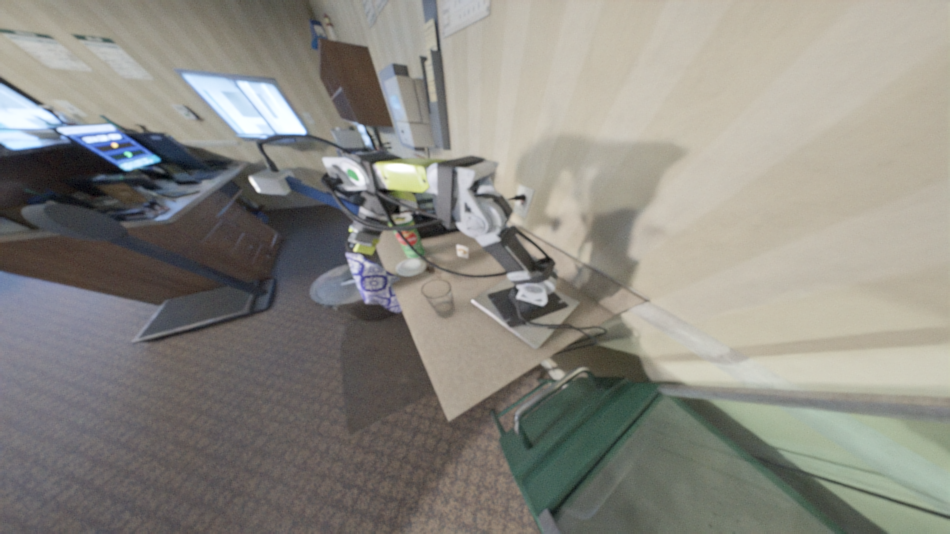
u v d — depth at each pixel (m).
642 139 0.270
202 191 1.294
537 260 0.344
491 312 0.420
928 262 0.159
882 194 0.161
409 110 0.684
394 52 0.758
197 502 0.658
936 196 0.146
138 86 1.514
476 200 0.214
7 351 1.021
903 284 0.172
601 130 0.306
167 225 0.991
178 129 1.754
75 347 1.052
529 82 0.365
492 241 0.271
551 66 0.321
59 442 0.759
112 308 1.259
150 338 1.065
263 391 0.924
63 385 0.910
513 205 0.596
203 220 1.191
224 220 1.348
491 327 0.404
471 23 0.405
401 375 1.007
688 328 0.334
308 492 0.685
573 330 0.406
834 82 0.156
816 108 0.166
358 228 0.331
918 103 0.137
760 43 0.172
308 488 0.693
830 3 0.144
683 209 0.270
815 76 0.160
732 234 0.243
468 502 0.682
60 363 0.985
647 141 0.267
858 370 0.214
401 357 1.082
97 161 1.375
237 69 1.649
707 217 0.254
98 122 1.557
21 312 1.209
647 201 0.301
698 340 0.325
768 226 0.217
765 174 0.202
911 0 0.126
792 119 0.177
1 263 0.843
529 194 0.508
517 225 0.616
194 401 0.882
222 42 1.525
